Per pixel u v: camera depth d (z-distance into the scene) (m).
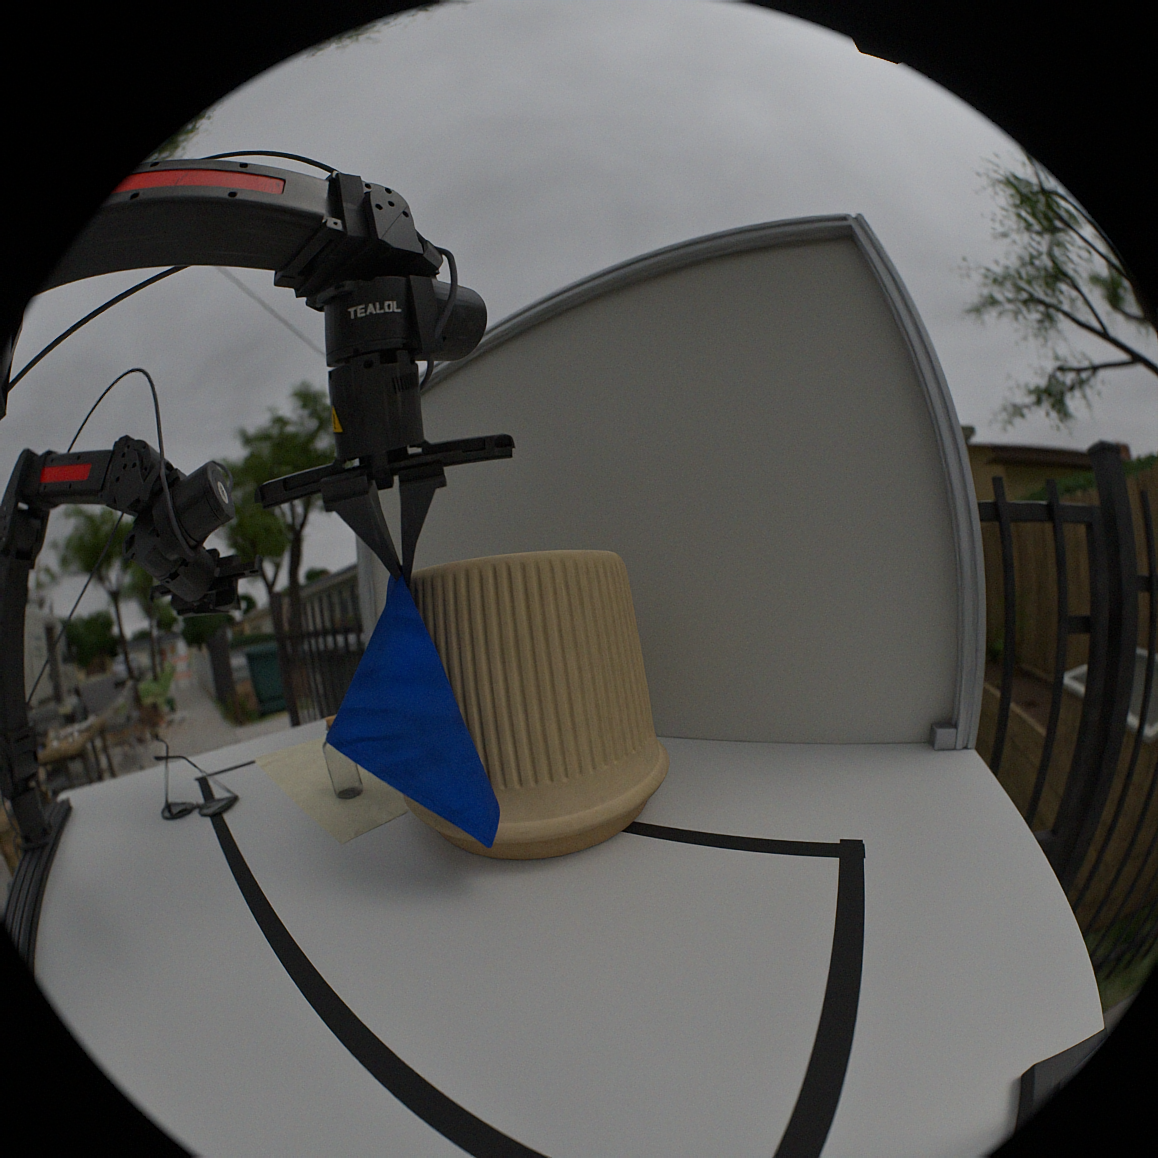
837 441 0.388
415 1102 0.081
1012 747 1.137
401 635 0.240
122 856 0.175
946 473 0.315
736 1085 0.090
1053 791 0.709
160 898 0.154
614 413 0.531
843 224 0.266
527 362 0.593
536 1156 0.060
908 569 0.370
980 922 0.119
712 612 0.506
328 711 1.582
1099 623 0.263
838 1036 0.098
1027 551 1.582
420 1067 0.104
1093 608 0.277
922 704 0.376
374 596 0.909
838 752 0.415
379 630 0.236
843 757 0.399
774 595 0.462
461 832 0.279
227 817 0.326
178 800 0.337
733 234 0.356
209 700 5.824
